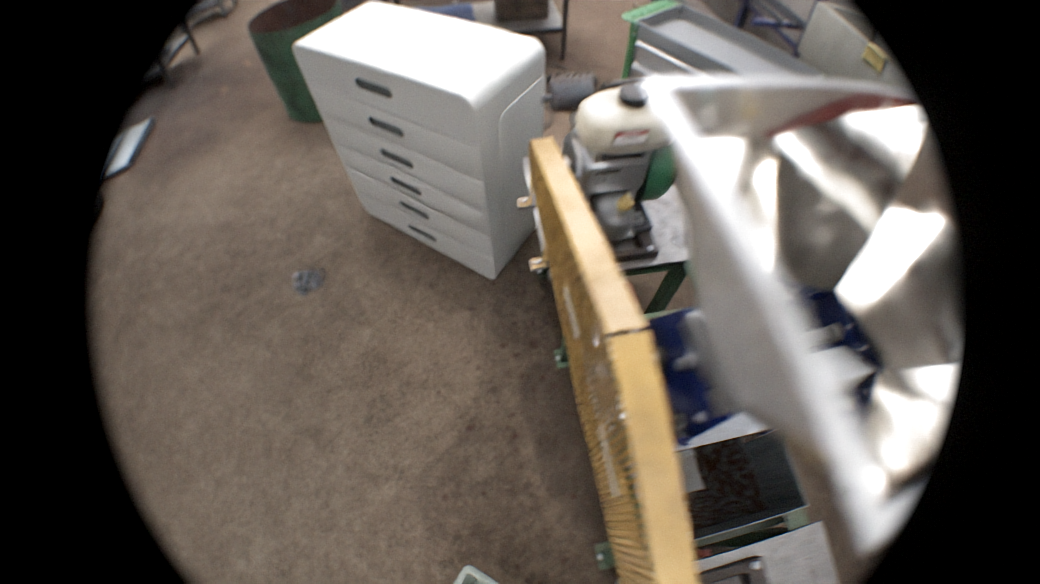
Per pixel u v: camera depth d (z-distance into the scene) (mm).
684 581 432
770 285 232
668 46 1382
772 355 283
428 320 1634
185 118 2500
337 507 1264
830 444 217
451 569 1175
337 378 1504
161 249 1857
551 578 1162
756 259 242
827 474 1294
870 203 451
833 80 366
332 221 1924
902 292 444
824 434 223
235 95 2604
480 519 1254
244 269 1779
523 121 1245
